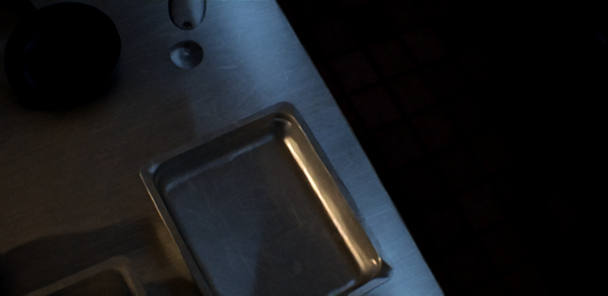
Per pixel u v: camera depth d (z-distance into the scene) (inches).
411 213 78.84
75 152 38.33
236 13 44.22
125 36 42.16
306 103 42.15
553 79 91.12
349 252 38.38
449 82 87.60
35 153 37.87
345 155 41.06
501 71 90.06
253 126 38.87
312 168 39.05
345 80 85.03
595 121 89.42
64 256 35.66
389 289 37.91
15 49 39.55
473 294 75.64
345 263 38.09
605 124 89.52
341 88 84.51
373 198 40.16
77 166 37.99
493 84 88.77
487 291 76.06
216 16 43.87
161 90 40.93
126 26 42.49
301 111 41.85
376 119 83.37
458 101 86.57
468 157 83.25
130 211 37.41
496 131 85.61
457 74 88.39
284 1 88.81
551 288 77.45
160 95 40.78
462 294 75.46
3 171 37.05
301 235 38.39
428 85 86.85
